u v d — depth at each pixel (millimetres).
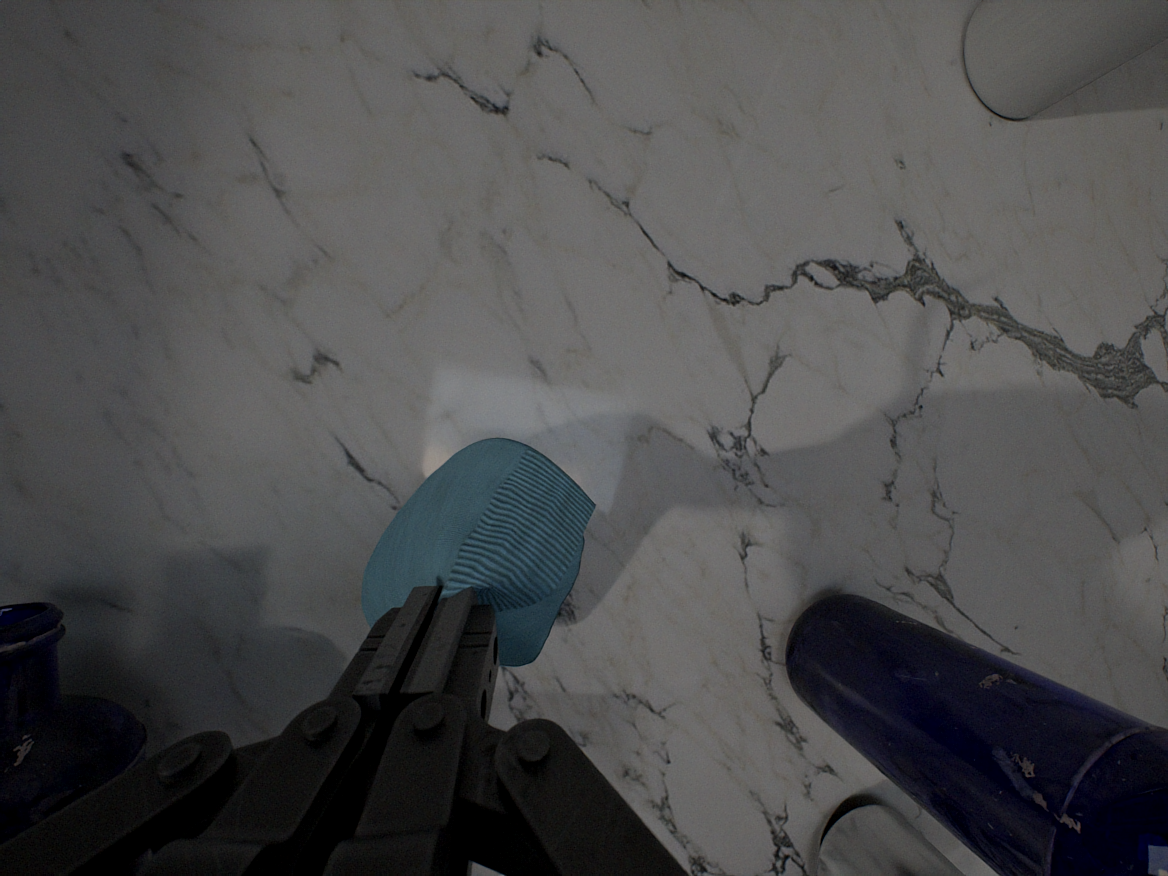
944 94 247
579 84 206
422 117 193
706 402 226
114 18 170
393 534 170
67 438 172
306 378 188
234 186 180
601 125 209
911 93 243
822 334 238
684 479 225
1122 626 292
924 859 215
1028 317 266
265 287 184
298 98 183
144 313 176
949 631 264
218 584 185
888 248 244
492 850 66
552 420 210
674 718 230
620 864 53
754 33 223
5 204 166
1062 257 269
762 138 226
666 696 228
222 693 187
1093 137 270
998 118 255
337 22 185
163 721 183
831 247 237
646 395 219
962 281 255
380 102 190
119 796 62
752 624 237
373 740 77
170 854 50
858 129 237
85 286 172
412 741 69
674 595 227
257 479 186
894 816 241
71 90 168
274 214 183
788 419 236
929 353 252
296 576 191
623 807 59
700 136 219
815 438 240
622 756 225
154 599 181
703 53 218
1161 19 193
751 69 223
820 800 250
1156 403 290
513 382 206
